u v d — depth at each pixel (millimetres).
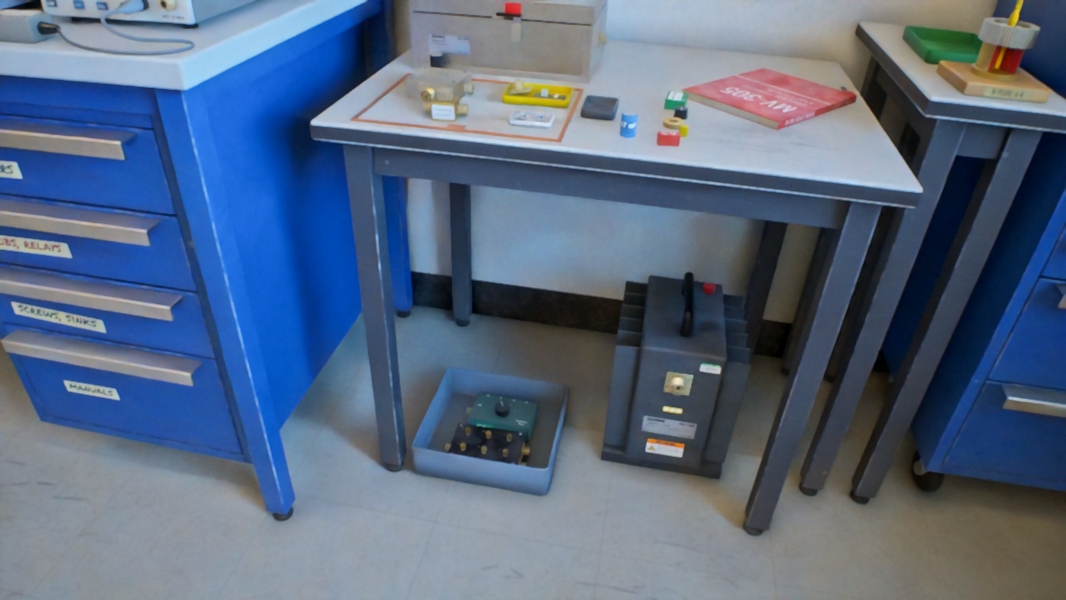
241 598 1125
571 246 1664
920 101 917
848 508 1327
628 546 1241
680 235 1592
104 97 847
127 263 1006
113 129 882
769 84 1129
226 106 983
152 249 982
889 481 1387
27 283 1030
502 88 1093
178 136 846
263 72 993
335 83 1309
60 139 866
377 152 997
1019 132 914
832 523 1296
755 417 1532
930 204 992
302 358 1334
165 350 1099
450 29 1124
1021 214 1038
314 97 1236
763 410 1552
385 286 1131
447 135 920
